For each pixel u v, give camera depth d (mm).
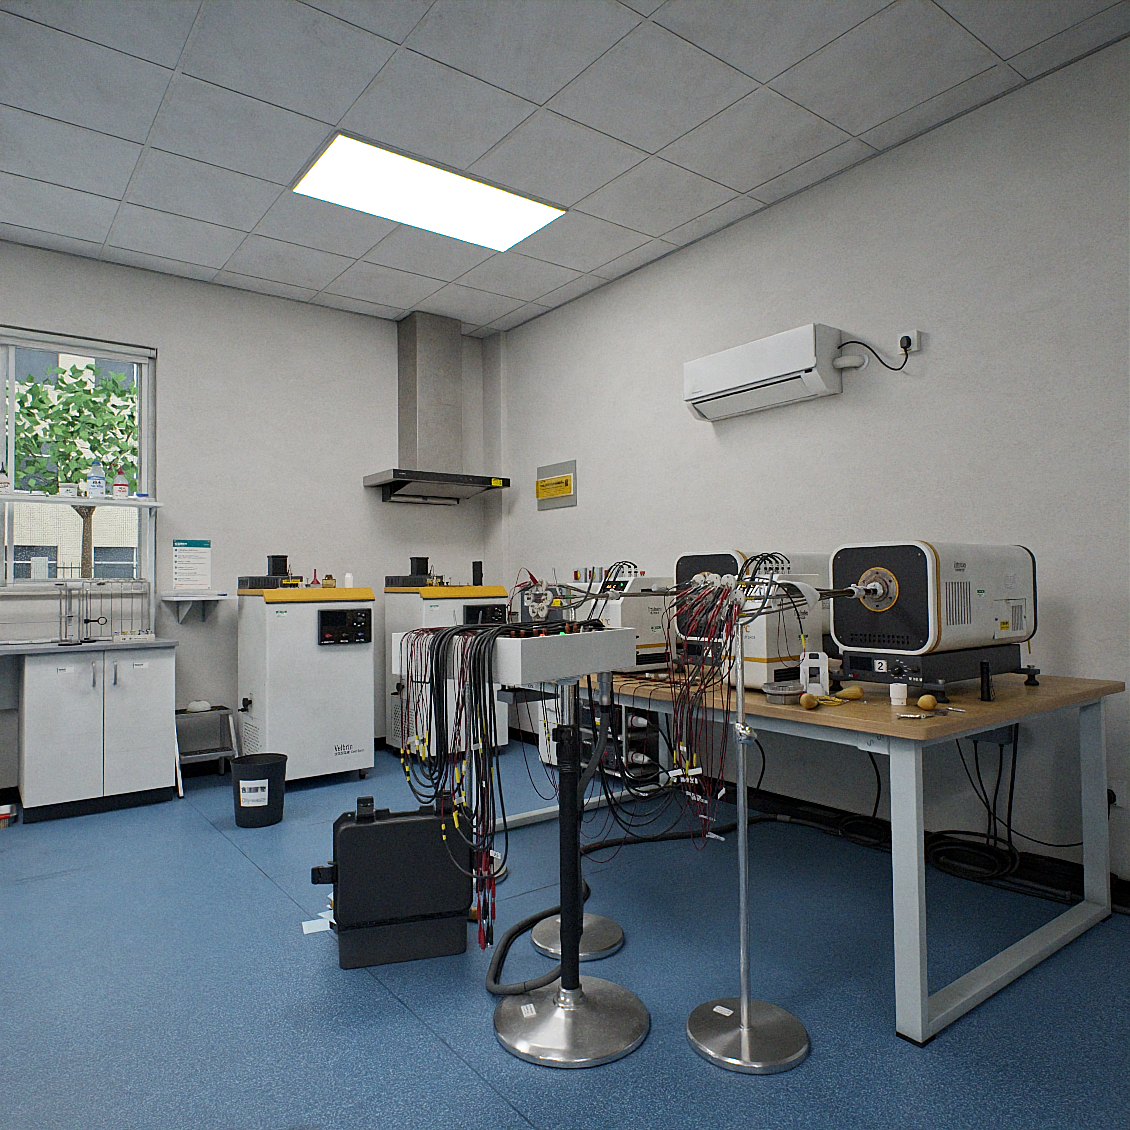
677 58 2831
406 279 4848
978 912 2679
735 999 2088
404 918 2358
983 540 3116
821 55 2824
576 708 2443
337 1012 2098
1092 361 2819
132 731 4045
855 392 3569
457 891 2364
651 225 4154
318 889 2951
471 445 5959
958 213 3204
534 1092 1758
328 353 5311
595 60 2836
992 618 2444
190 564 4754
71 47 2736
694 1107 1702
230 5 2548
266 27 2650
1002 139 3070
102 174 3578
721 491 4196
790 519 3844
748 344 3793
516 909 2748
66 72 2869
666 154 3466
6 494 4075
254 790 3702
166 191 3738
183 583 4727
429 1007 2117
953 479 3212
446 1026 2025
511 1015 2006
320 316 5285
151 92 2990
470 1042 1953
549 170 3589
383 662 5482
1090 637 2818
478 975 2288
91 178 3611
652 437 4620
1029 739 2976
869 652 2394
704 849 3341
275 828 3702
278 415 5099
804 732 2181
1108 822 2769
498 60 2831
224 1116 1691
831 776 3653
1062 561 2891
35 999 2183
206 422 4835
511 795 4231
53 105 3063
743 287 4087
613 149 3421
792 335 3591
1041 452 2951
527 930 2581
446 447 5489
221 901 2849
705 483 4287
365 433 5453
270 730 4264
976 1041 1932
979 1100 1714
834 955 2384
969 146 3171
